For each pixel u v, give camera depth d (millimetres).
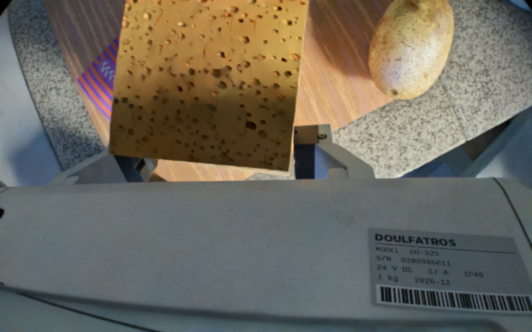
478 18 247
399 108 264
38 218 72
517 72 250
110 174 115
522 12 240
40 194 80
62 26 277
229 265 55
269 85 89
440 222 56
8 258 62
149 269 56
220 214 65
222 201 68
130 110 93
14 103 302
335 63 262
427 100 261
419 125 264
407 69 206
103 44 276
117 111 93
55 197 78
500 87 253
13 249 64
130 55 91
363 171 83
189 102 91
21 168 309
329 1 256
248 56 88
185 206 68
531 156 416
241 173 280
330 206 63
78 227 67
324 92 266
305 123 270
